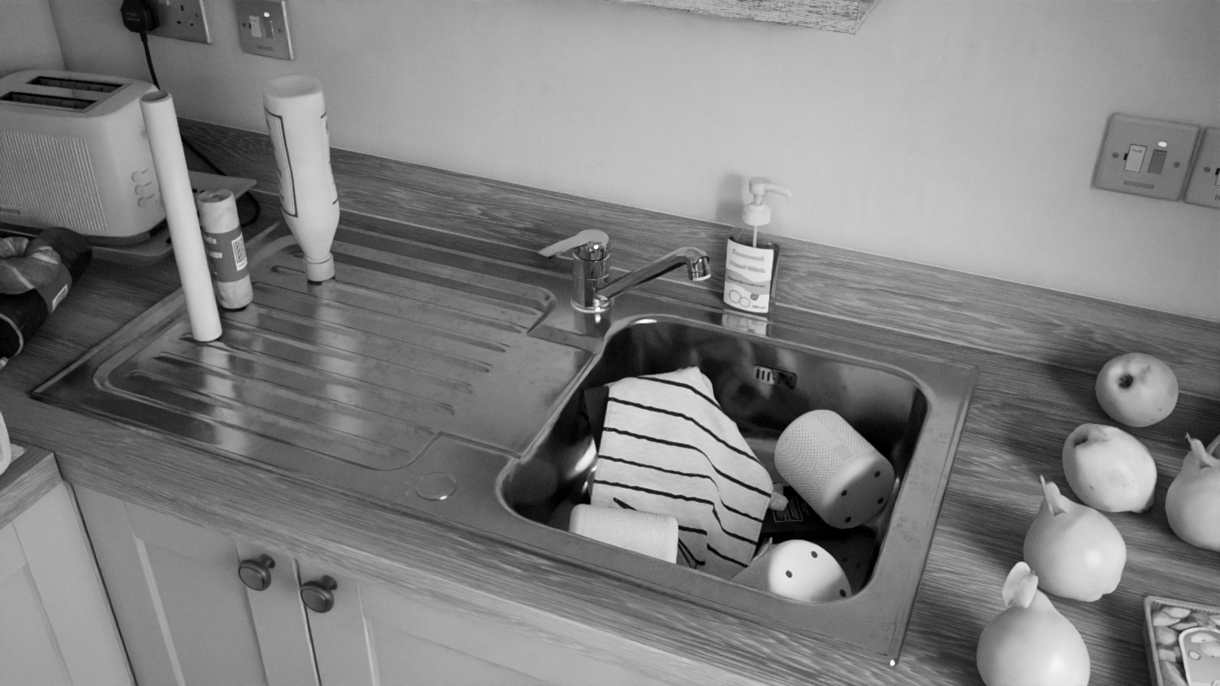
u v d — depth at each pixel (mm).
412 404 1321
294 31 1601
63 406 1298
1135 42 1184
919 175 1349
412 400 1322
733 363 1452
